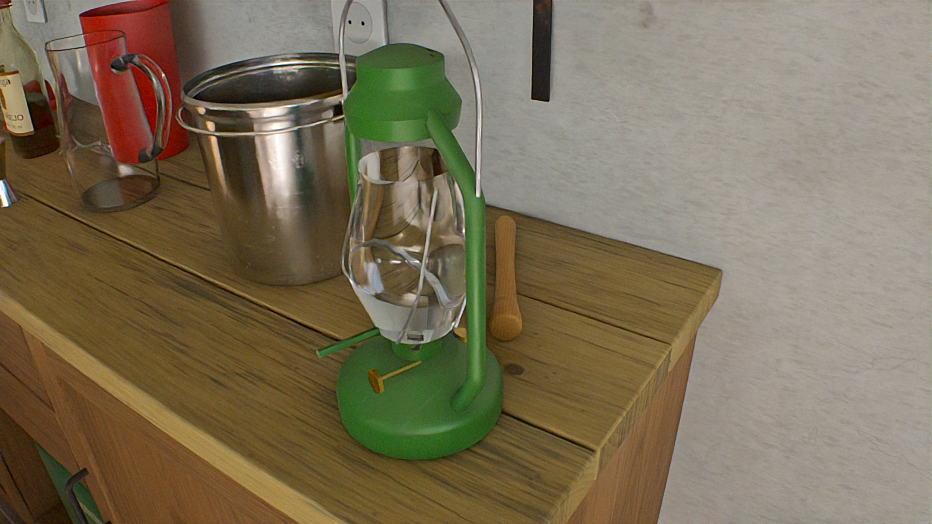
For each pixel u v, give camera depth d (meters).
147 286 0.700
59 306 0.671
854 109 0.562
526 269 0.709
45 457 1.276
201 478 0.584
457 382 0.490
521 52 0.731
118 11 0.998
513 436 0.505
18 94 0.998
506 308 0.599
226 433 0.513
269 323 0.638
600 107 0.706
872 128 0.559
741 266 0.688
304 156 0.625
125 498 0.796
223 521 0.620
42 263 0.750
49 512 1.439
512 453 0.490
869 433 0.675
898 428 0.653
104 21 0.893
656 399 0.666
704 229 0.695
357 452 0.495
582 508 0.556
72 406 0.760
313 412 0.533
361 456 0.492
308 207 0.652
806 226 0.631
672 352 0.602
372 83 0.393
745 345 0.722
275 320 0.642
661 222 0.721
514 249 0.716
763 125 0.616
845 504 0.725
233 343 0.612
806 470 0.738
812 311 0.662
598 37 0.674
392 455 0.484
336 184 0.657
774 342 0.700
